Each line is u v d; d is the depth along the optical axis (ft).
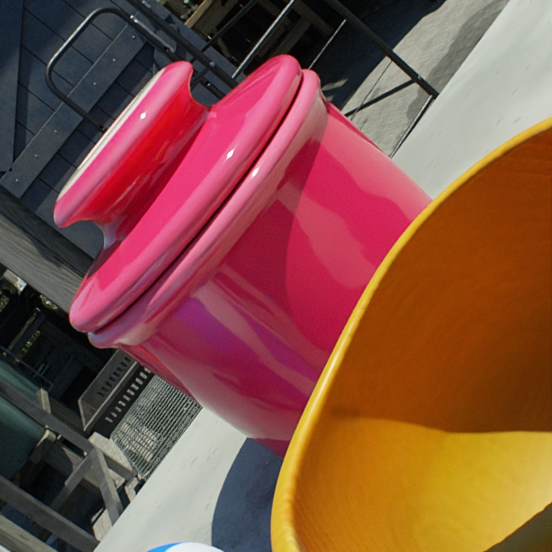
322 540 0.420
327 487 0.448
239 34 23.773
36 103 13.317
